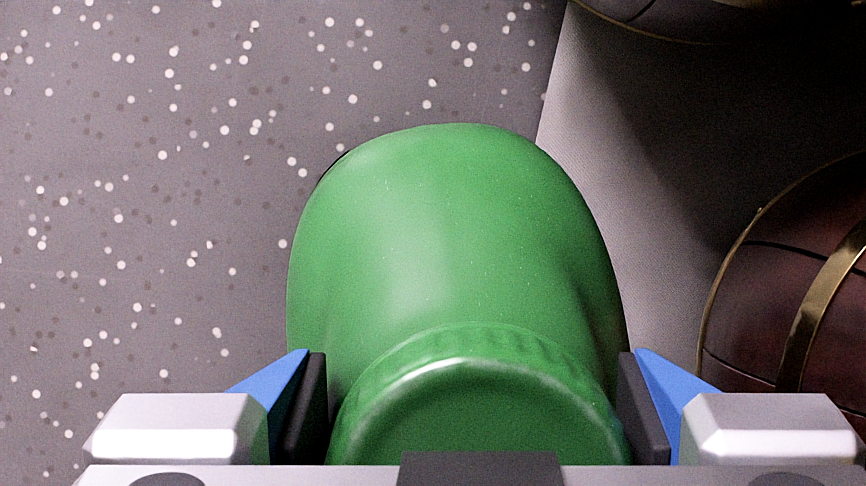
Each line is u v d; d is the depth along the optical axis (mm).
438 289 149
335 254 160
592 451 122
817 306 198
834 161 250
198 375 294
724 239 286
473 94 279
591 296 161
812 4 186
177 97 279
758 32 208
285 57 277
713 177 283
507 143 165
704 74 277
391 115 280
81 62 276
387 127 281
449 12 275
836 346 192
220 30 275
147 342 292
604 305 164
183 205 284
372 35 276
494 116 280
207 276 288
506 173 161
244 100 279
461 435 122
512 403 122
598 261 165
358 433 122
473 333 130
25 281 288
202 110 279
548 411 122
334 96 279
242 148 281
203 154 282
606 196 283
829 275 199
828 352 193
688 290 289
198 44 276
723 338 236
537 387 121
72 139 280
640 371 142
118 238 286
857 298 190
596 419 121
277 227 286
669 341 291
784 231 225
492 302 148
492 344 123
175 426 103
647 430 125
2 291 288
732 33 211
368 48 277
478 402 122
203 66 277
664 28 221
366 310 152
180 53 276
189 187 283
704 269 288
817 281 201
